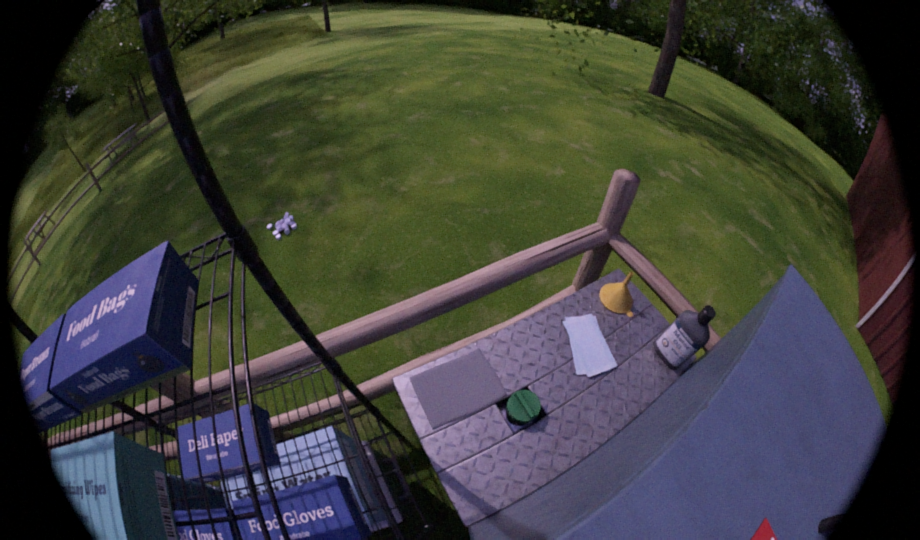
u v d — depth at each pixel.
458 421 0.668
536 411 0.641
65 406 0.103
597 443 0.612
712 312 0.573
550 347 0.789
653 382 0.700
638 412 0.651
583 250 1.074
